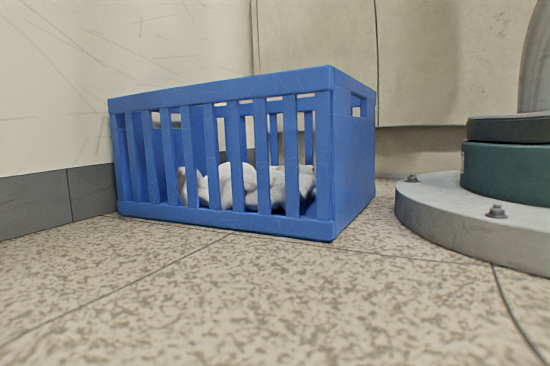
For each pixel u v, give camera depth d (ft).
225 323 0.783
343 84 1.358
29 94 1.546
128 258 1.244
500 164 1.260
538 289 0.822
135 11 2.127
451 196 1.413
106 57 1.965
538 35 1.362
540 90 1.332
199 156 2.547
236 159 1.476
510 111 2.345
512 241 0.933
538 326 0.676
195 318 0.810
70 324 0.760
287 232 1.395
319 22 3.013
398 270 1.036
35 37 1.552
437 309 0.779
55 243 1.433
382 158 3.131
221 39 3.016
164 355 0.660
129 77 2.138
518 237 0.916
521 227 0.908
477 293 0.826
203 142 2.584
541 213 1.035
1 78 1.437
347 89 1.428
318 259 1.159
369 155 1.912
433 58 2.586
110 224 1.768
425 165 2.950
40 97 1.602
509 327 0.665
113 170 2.065
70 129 1.787
